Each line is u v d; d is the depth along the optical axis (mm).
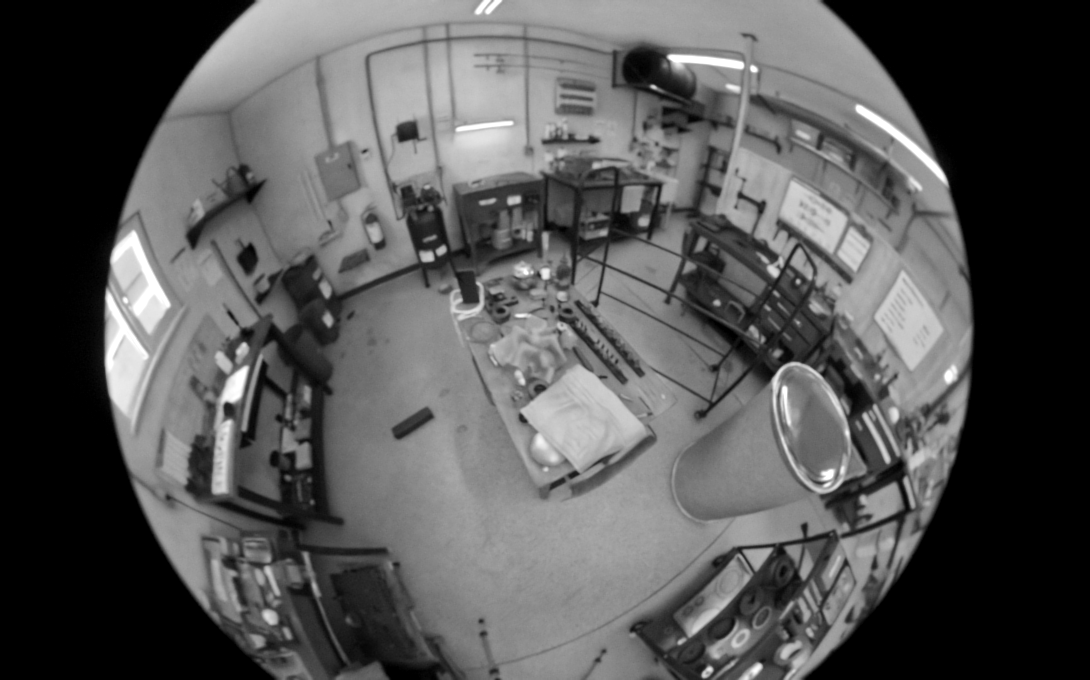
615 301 2301
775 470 508
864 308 689
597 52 1610
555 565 937
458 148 2016
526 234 2874
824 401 547
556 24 1172
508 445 1428
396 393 1653
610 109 2271
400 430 1395
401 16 584
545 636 622
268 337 1082
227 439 404
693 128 2848
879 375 482
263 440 919
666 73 1490
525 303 998
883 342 537
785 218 1151
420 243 2108
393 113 1443
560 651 542
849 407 714
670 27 810
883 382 478
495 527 1087
